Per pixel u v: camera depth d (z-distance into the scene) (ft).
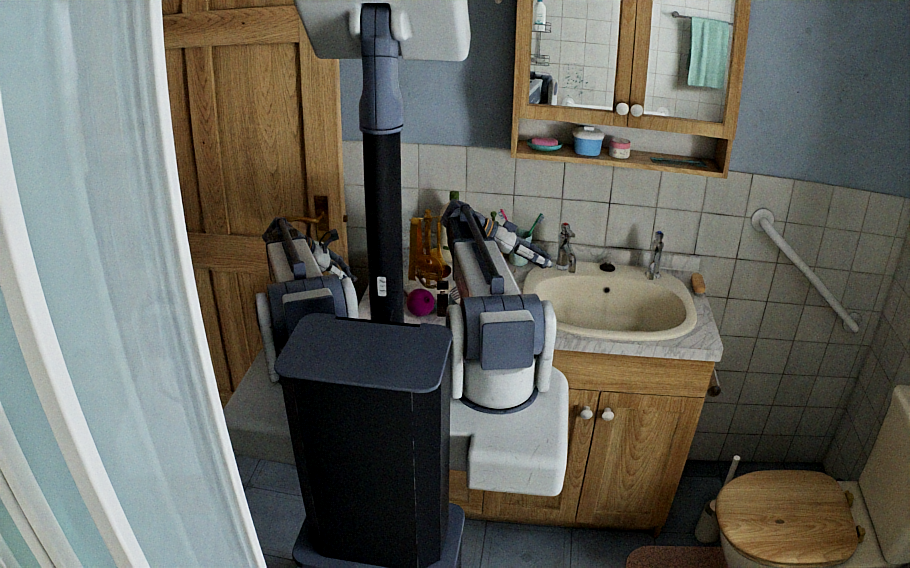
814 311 7.113
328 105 6.186
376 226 3.162
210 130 6.509
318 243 5.600
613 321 6.967
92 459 1.031
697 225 6.843
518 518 7.534
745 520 5.561
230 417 3.695
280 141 6.498
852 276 6.820
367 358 3.003
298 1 2.640
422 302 6.044
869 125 5.972
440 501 3.298
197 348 1.626
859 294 6.911
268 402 3.822
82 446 1.000
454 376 3.757
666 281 6.756
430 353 3.045
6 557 1.338
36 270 0.872
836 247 6.688
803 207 6.539
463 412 3.799
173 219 1.450
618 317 6.969
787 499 5.739
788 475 6.025
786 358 7.473
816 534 5.314
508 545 7.278
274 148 6.546
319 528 3.398
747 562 5.386
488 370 3.729
